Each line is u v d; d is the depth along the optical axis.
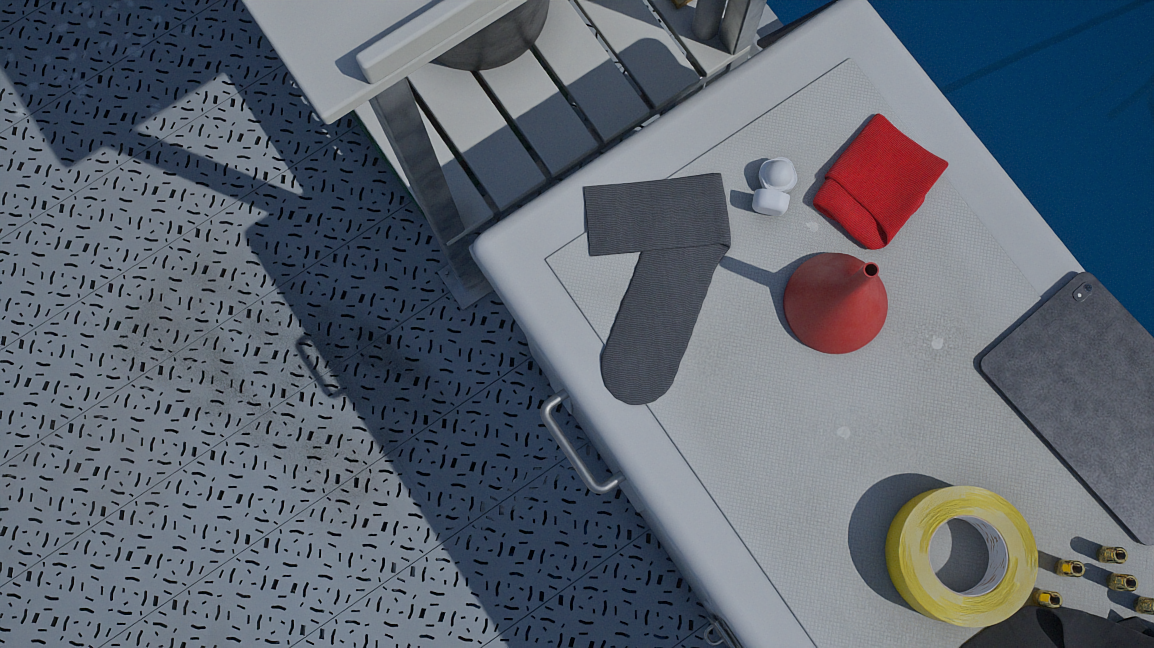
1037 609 1.056
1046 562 1.078
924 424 1.107
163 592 1.662
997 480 1.095
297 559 1.672
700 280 1.135
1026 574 1.028
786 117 1.175
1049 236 1.151
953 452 1.101
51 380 1.730
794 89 1.185
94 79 1.835
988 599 1.024
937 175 1.144
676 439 1.105
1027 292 1.134
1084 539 1.082
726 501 1.092
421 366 1.732
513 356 1.735
